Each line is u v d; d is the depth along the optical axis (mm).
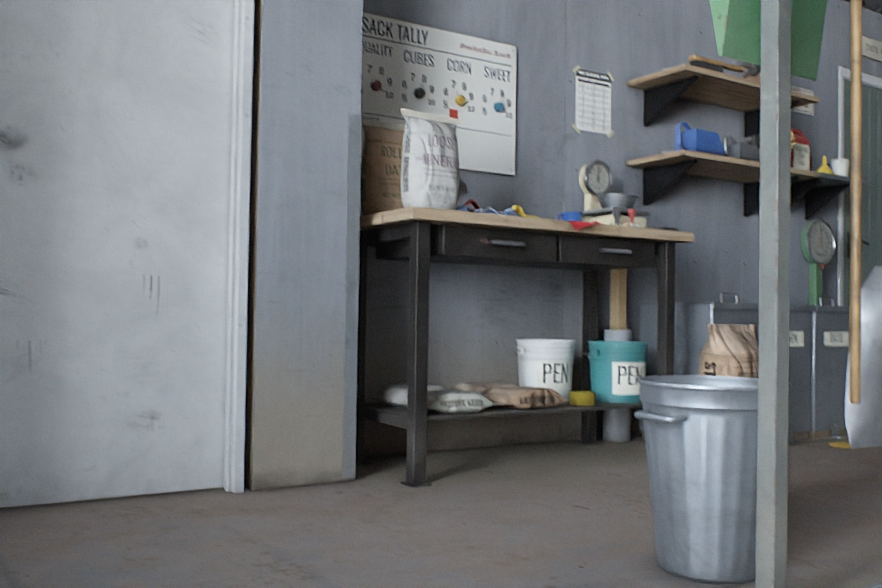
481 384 3313
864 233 5112
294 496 2579
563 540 2123
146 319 2535
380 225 2953
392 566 1882
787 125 1586
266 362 2669
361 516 2341
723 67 3983
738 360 3275
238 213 2637
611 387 3366
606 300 3972
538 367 3415
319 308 2767
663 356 3391
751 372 3299
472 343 3568
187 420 2598
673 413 1795
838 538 2174
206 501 2489
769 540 1563
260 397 2658
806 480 2957
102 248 2470
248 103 2644
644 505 2532
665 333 3385
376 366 3326
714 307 3569
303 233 2739
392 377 3364
